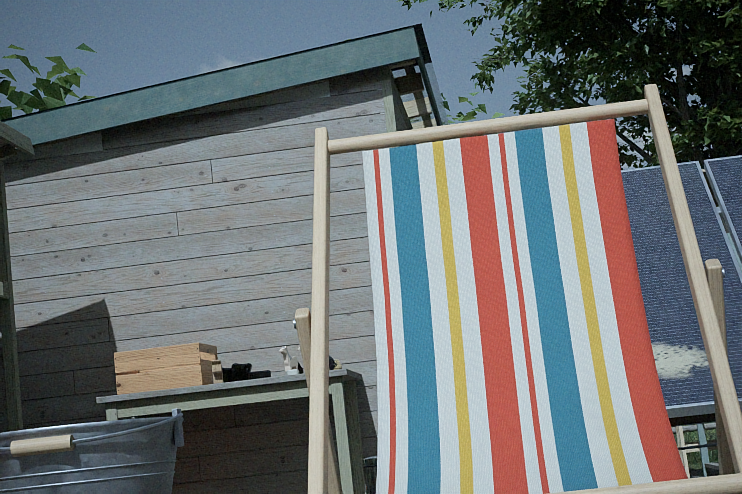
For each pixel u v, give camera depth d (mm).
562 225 2370
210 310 6872
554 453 2033
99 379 6889
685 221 2226
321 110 6938
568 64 28326
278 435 6758
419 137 2495
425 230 2405
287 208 6894
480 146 2478
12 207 7048
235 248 6896
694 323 4457
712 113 24441
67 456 2113
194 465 6784
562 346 2216
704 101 27921
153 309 6904
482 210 2410
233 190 6935
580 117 2468
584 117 2468
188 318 6879
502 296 2302
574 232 2359
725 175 5230
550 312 2266
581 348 2211
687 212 2239
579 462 2002
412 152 2492
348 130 6909
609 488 1639
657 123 2400
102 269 6962
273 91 6984
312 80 6836
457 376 2201
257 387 6264
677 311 4528
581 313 2259
